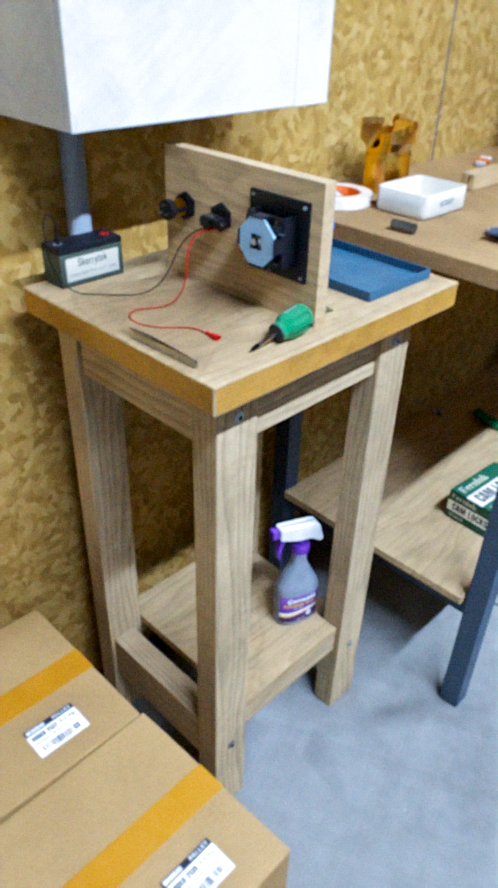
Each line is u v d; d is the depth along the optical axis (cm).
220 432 81.1
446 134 157.7
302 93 96.4
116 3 72.7
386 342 99.3
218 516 87.8
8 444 108.3
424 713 143.0
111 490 113.0
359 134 127.9
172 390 76.5
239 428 83.4
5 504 112.7
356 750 135.6
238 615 101.5
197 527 91.7
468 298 198.8
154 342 77.5
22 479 113.0
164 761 95.3
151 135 103.7
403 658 154.5
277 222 77.9
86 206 95.2
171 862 84.4
